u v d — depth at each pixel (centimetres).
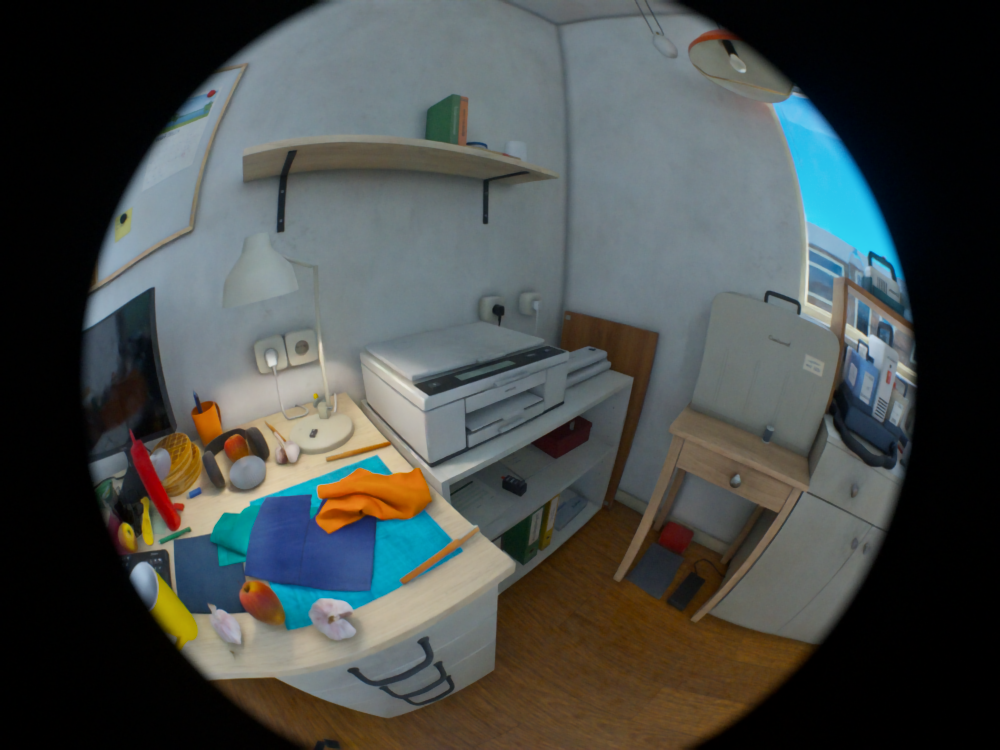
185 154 21.2
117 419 20.6
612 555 112.4
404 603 30.2
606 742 28.7
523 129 94.1
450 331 90.3
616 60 70.9
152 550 15.6
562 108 101.4
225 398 59.6
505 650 75.4
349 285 76.6
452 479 59.4
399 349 74.7
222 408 59.4
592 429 125.0
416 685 38.4
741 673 33.2
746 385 66.1
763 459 55.6
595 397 92.2
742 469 59.7
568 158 114.2
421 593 31.9
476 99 76.9
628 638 74.6
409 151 57.7
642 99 76.5
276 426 64.0
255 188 48.1
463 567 36.2
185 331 46.4
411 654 32.6
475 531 41.2
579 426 116.4
